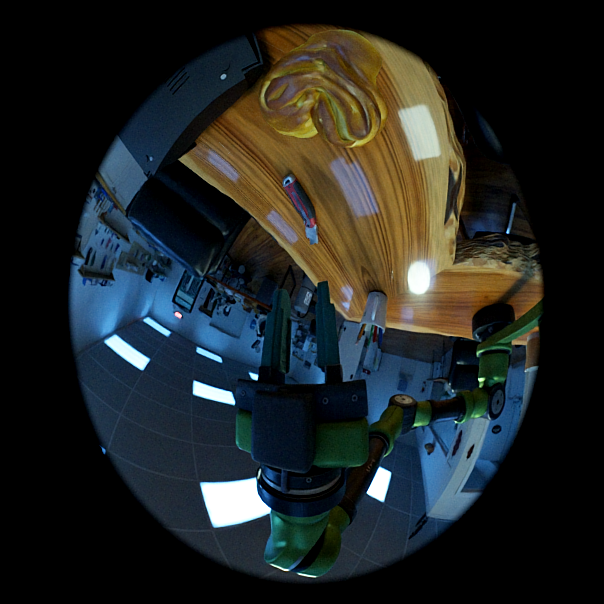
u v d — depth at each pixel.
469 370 0.327
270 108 0.064
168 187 0.210
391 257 0.245
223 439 1.416
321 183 0.180
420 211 0.132
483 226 0.257
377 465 0.095
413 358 3.911
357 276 0.367
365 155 0.113
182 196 0.259
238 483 0.804
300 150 0.138
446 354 2.075
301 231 0.308
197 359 3.282
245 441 0.060
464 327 0.240
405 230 0.176
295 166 0.166
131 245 0.885
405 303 0.351
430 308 0.295
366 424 0.055
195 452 0.832
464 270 0.136
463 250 0.128
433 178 0.081
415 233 0.167
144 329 1.931
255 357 6.286
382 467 1.710
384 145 0.088
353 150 0.114
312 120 0.077
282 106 0.060
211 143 0.126
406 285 0.287
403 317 0.426
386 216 0.177
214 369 3.534
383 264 0.276
